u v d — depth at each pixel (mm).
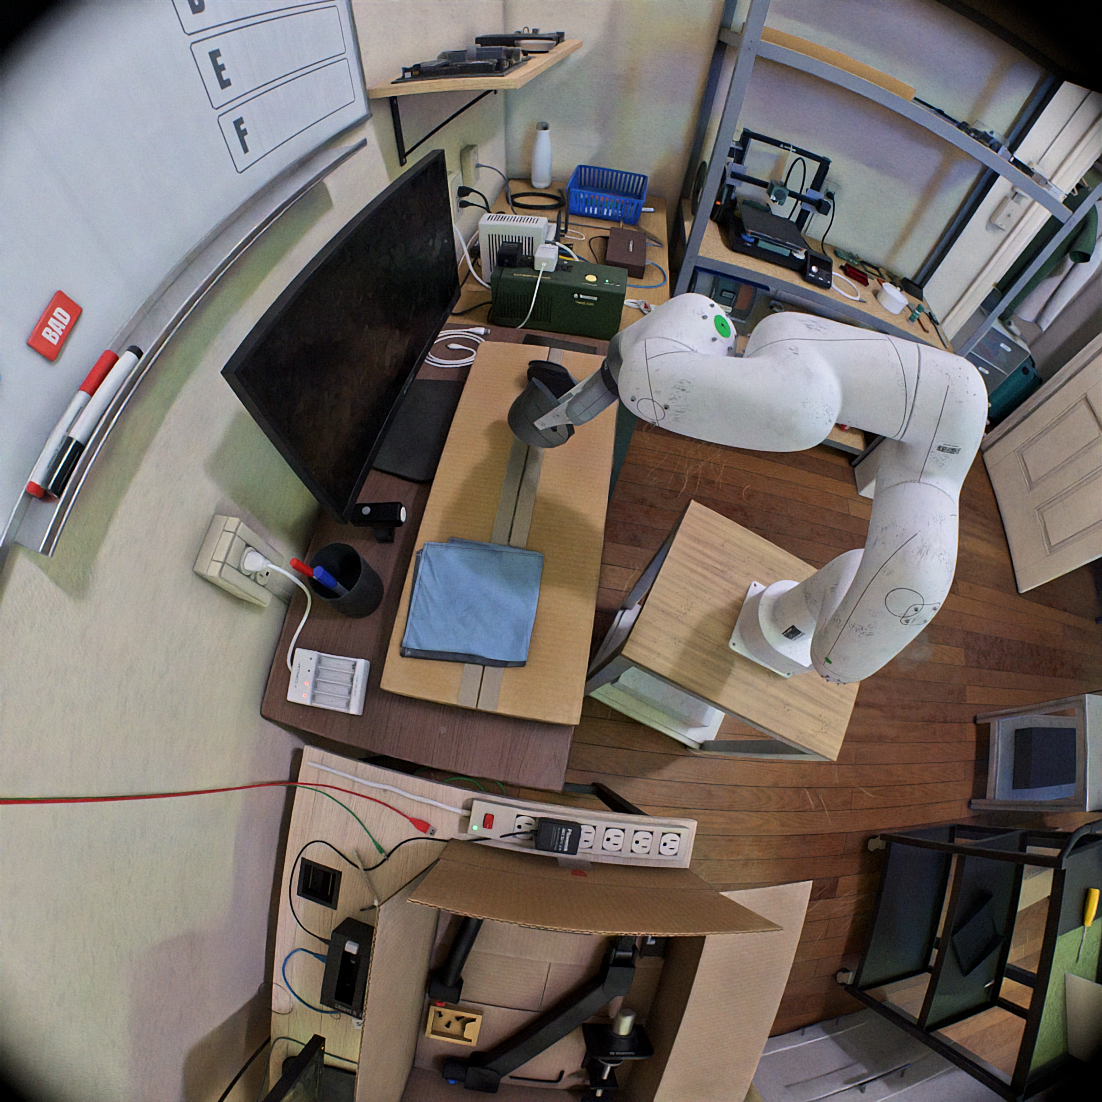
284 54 243
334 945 450
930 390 218
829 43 542
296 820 573
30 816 190
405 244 489
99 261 196
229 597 513
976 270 985
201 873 431
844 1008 907
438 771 1279
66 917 195
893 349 230
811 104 749
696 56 725
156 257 253
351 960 479
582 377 710
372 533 682
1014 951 855
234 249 284
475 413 676
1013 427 1583
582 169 1212
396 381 605
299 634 621
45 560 229
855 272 1101
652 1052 380
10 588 194
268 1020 515
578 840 522
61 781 234
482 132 919
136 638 350
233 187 300
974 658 1411
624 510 1606
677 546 746
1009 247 812
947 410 214
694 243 1027
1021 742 1086
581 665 546
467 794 605
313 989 463
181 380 354
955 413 211
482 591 567
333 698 576
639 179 1152
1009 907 650
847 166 898
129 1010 225
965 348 966
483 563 580
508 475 637
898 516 267
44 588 230
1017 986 770
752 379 264
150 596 368
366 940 467
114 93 124
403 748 571
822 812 1224
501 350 728
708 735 1191
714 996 396
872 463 1579
